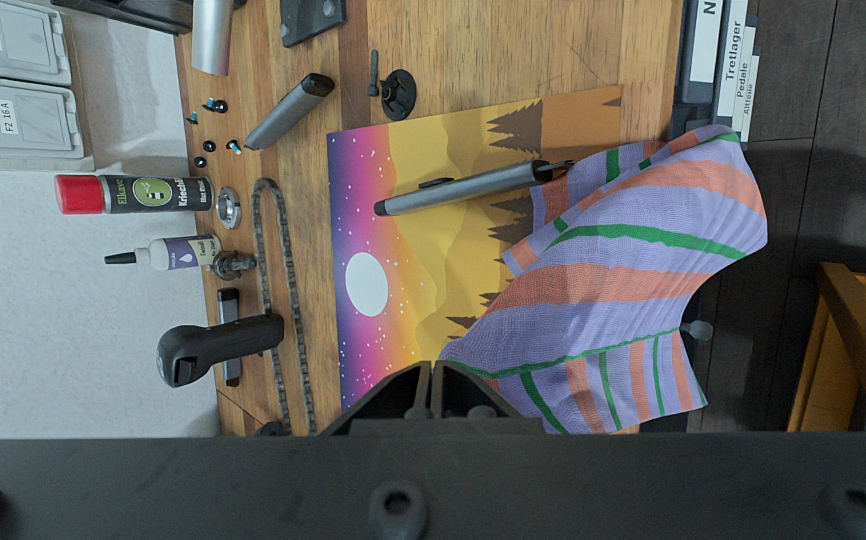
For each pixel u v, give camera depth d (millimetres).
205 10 248
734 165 191
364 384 417
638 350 205
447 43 289
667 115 223
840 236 764
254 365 595
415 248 339
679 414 703
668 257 173
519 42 254
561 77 240
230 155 543
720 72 395
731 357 907
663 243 167
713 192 182
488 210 286
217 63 265
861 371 359
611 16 218
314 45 389
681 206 172
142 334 647
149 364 659
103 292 602
